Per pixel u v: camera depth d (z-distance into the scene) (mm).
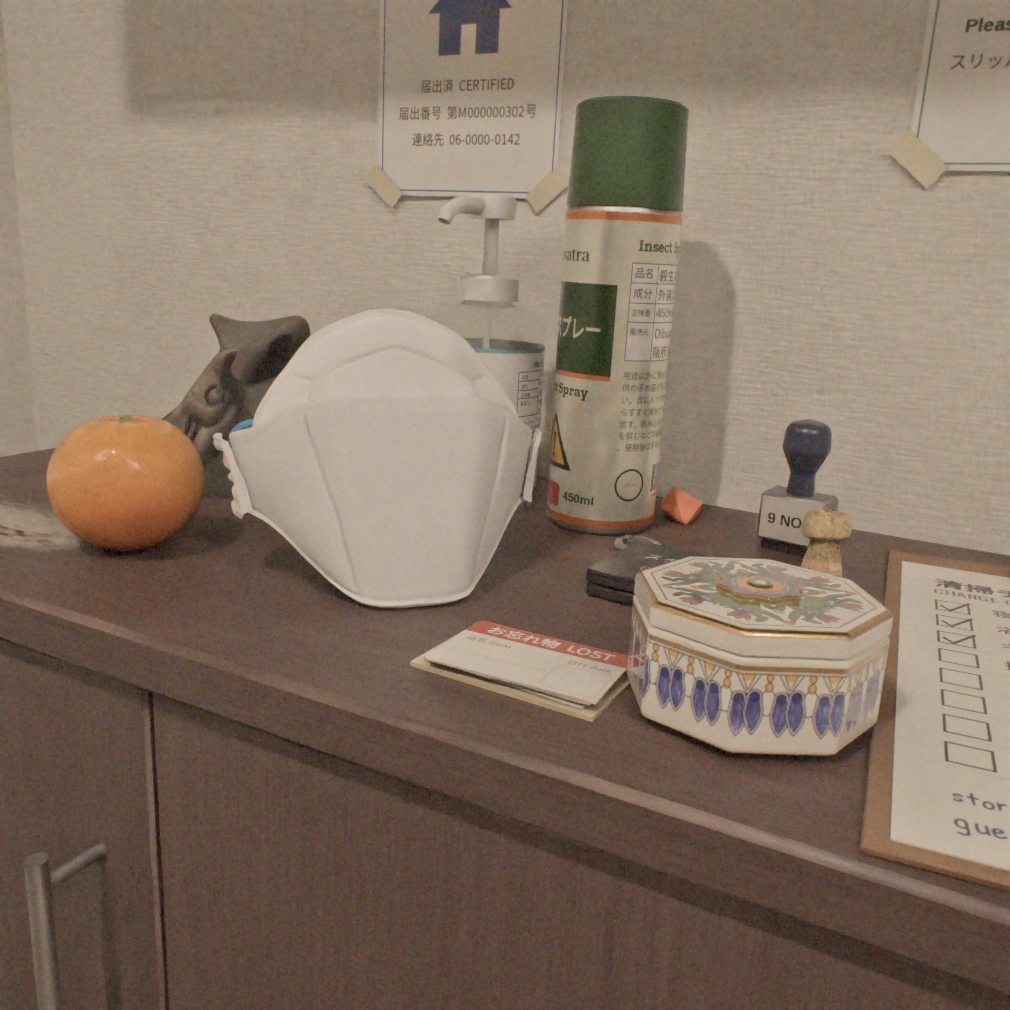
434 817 333
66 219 872
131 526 449
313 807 361
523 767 300
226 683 358
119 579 437
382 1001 366
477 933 335
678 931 295
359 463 415
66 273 887
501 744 308
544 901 318
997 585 485
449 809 329
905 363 561
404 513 420
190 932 415
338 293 744
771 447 609
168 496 454
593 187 502
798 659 295
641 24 592
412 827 339
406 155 686
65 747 430
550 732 317
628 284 508
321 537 417
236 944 401
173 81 778
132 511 445
